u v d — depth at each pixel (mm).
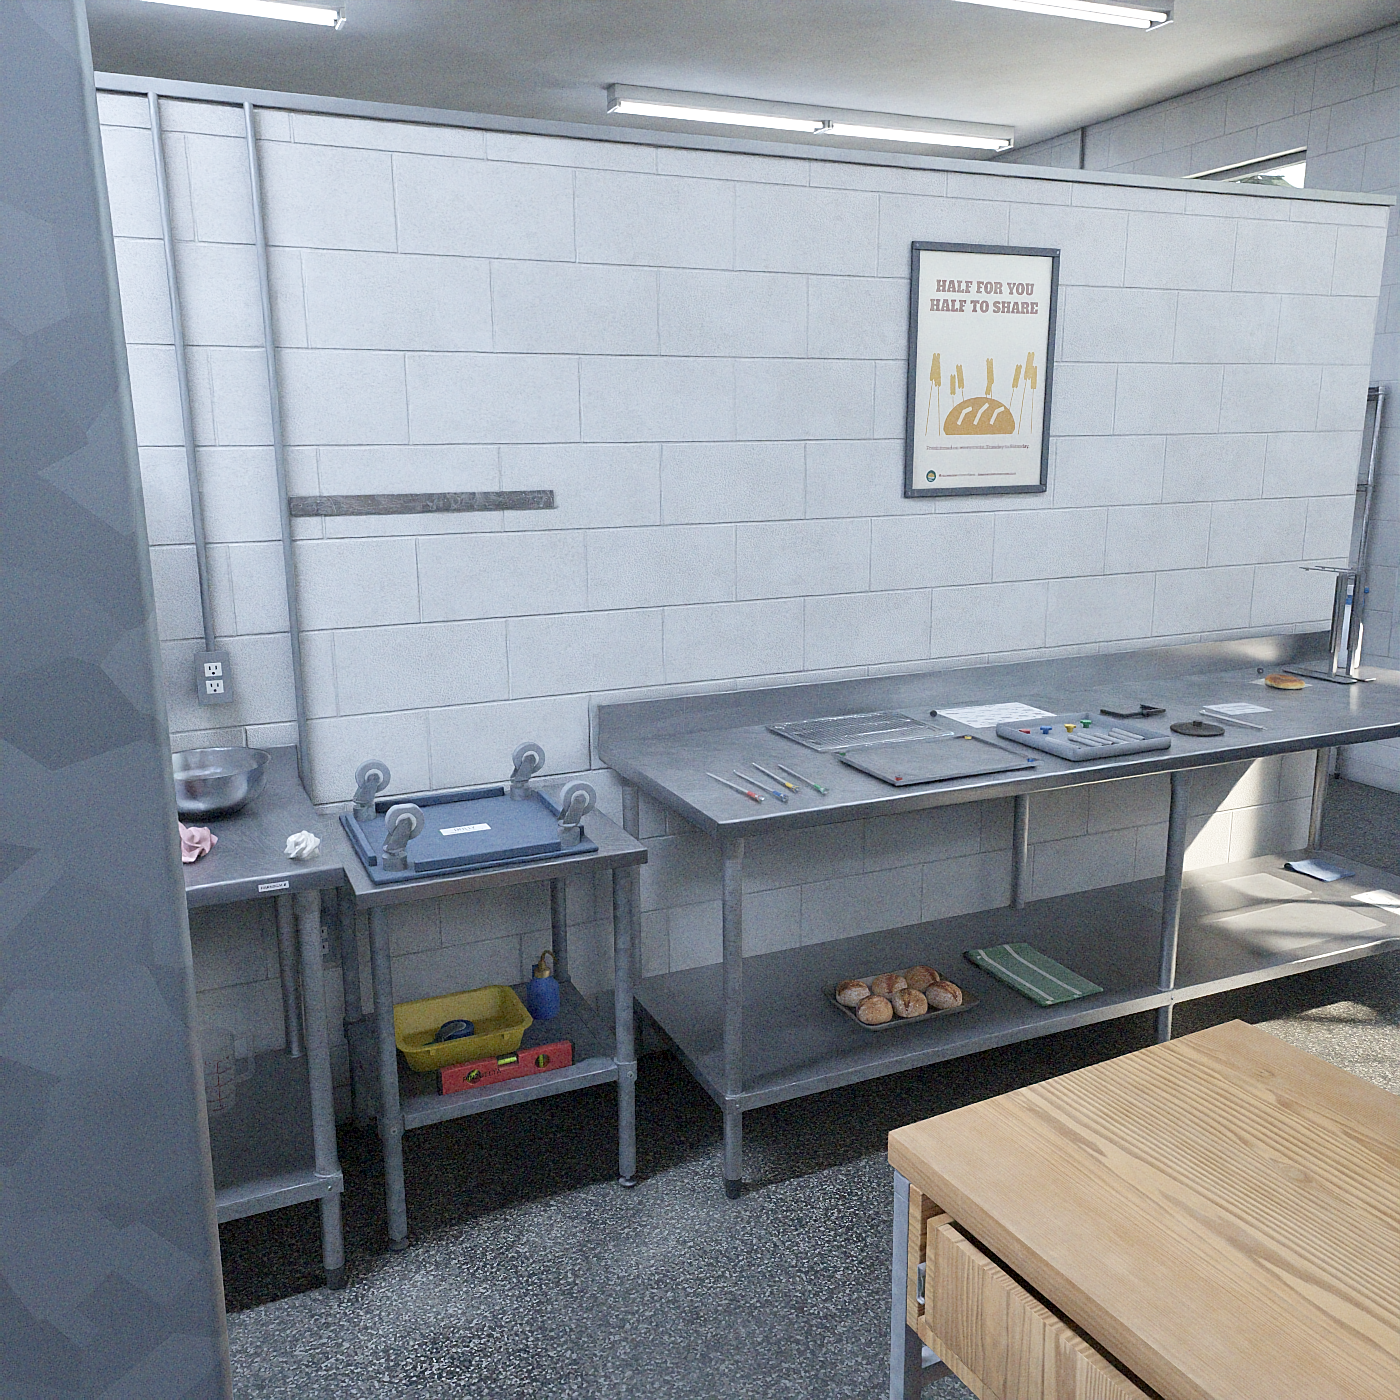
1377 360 5574
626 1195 2742
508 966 3141
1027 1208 1092
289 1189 2366
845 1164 2850
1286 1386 894
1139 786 3918
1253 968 3282
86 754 204
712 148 2933
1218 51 5697
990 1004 3083
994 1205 1096
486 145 2732
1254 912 3657
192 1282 229
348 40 5398
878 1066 2807
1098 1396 984
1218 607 3906
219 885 2161
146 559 203
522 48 5509
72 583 199
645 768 2863
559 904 3068
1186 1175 1139
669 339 2991
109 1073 216
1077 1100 1265
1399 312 5461
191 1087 222
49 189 187
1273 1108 1250
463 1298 2428
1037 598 3606
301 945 2296
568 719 3076
